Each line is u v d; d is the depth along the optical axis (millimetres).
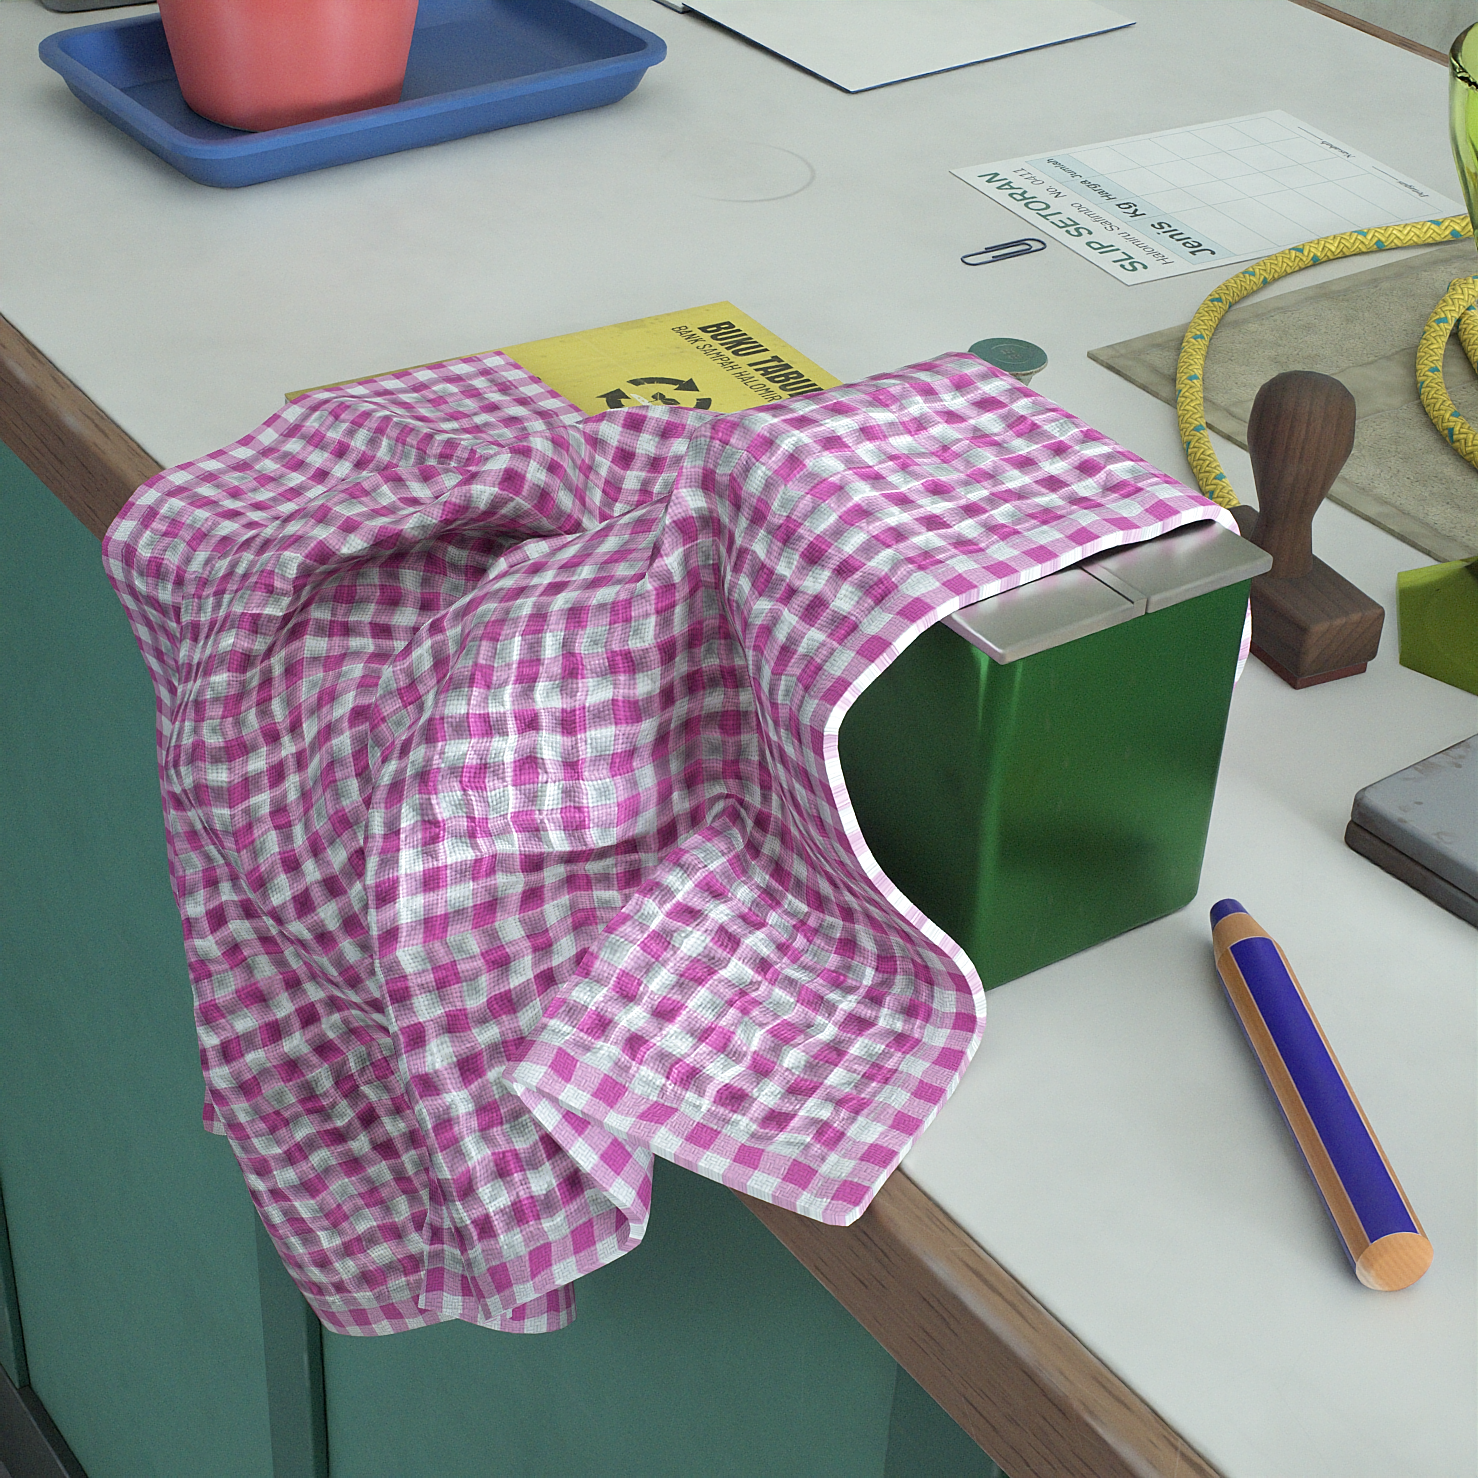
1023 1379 496
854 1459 719
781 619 553
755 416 585
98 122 961
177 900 803
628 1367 825
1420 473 780
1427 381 813
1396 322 863
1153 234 917
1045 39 1068
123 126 938
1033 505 564
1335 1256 517
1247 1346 497
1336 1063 544
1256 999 560
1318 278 895
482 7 1057
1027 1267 511
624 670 580
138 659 1007
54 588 1065
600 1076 547
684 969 561
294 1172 712
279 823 668
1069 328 854
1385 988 586
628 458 706
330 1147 709
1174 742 571
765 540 566
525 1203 577
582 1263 569
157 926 1084
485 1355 922
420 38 1034
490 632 595
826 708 528
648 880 575
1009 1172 533
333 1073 701
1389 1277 504
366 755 650
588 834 589
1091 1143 541
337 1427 1082
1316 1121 529
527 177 936
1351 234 907
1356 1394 488
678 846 583
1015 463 579
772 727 556
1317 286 883
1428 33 2336
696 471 586
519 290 860
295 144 911
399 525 660
